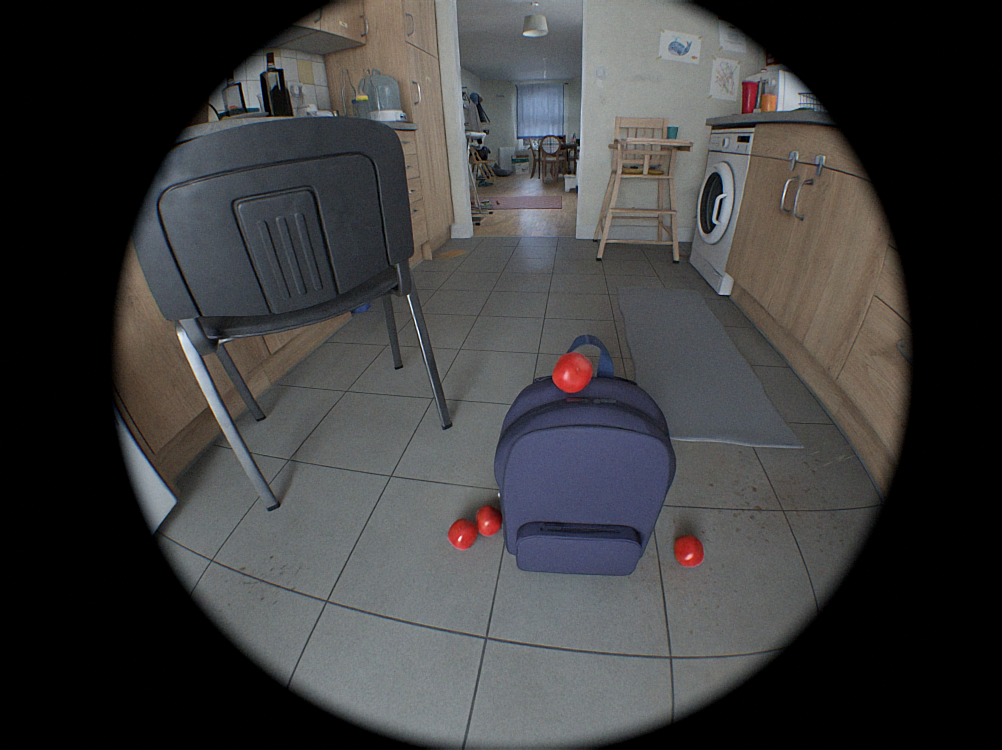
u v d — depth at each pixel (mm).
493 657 554
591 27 2146
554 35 4766
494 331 1580
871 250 769
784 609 567
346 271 655
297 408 1153
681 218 2762
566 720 463
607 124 2488
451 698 497
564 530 614
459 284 2115
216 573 656
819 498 771
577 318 1664
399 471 919
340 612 615
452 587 663
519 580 672
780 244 1241
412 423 1078
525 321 1656
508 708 483
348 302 756
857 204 806
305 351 1431
